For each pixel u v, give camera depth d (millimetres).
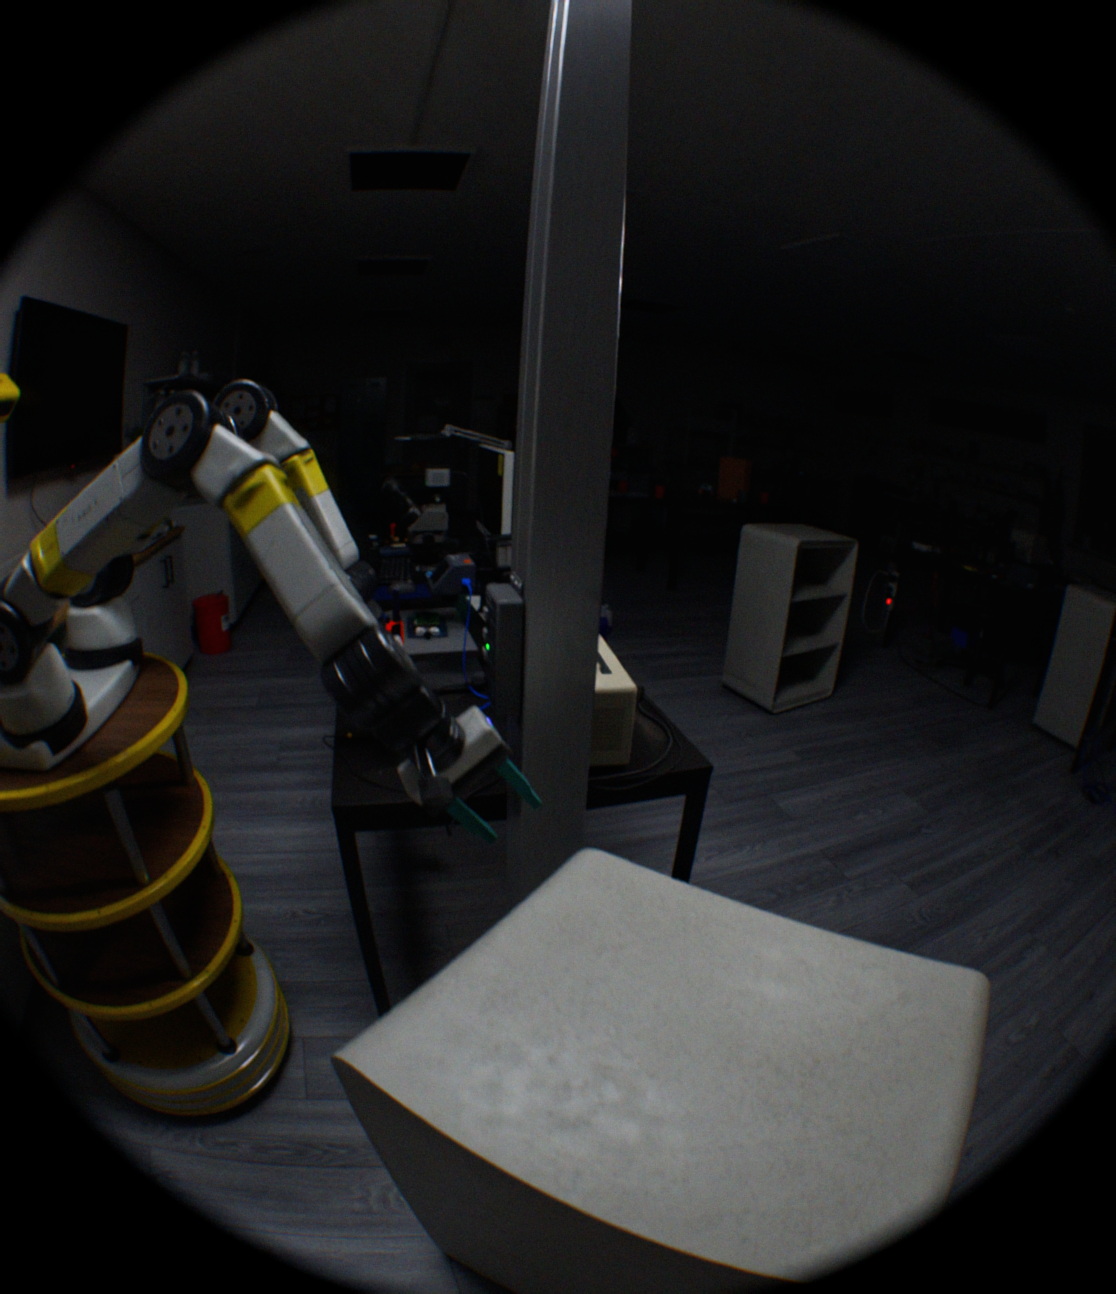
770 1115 343
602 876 629
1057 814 2069
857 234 2651
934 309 3727
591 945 532
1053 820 2031
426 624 1679
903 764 2573
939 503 7517
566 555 787
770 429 9638
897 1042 391
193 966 851
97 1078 810
